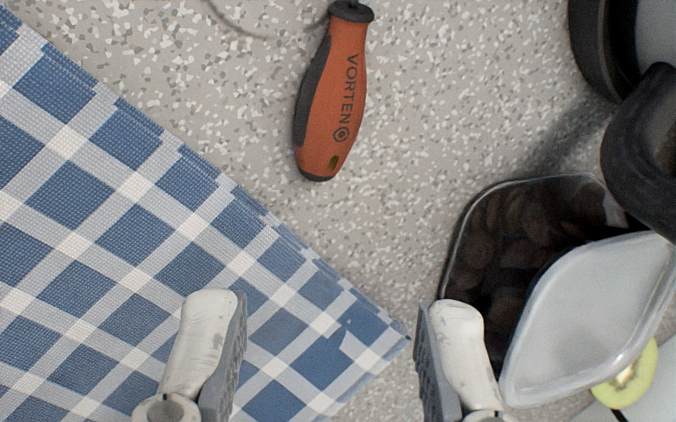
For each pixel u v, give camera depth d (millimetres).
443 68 355
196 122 312
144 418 132
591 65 377
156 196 313
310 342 404
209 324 156
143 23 279
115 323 343
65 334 333
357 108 312
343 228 382
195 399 141
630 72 375
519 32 363
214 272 349
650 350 535
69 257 312
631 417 596
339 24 297
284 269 369
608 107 423
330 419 467
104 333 343
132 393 372
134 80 290
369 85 341
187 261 339
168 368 146
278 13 301
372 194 379
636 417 594
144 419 132
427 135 373
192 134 314
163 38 286
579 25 365
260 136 330
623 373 531
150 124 301
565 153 428
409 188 388
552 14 367
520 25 361
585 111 416
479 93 374
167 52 290
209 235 337
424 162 383
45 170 285
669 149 472
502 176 415
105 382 360
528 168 421
